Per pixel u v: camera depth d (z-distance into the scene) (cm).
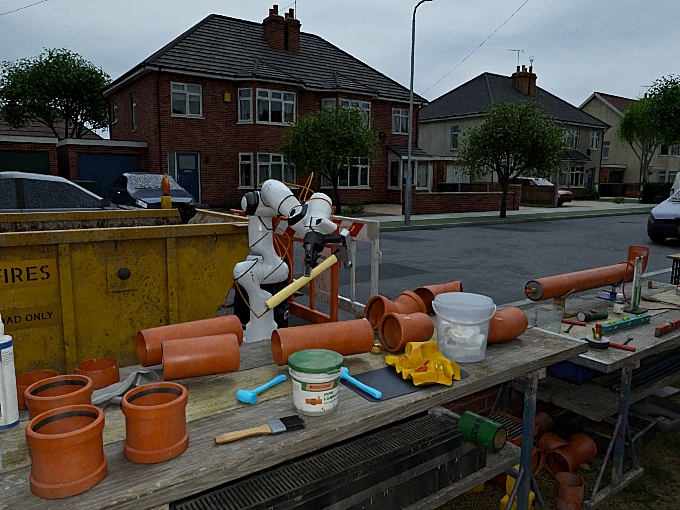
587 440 242.4
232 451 107.5
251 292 230.2
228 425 118.6
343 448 169.0
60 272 297.6
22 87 3343.1
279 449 109.4
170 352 134.1
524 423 174.4
